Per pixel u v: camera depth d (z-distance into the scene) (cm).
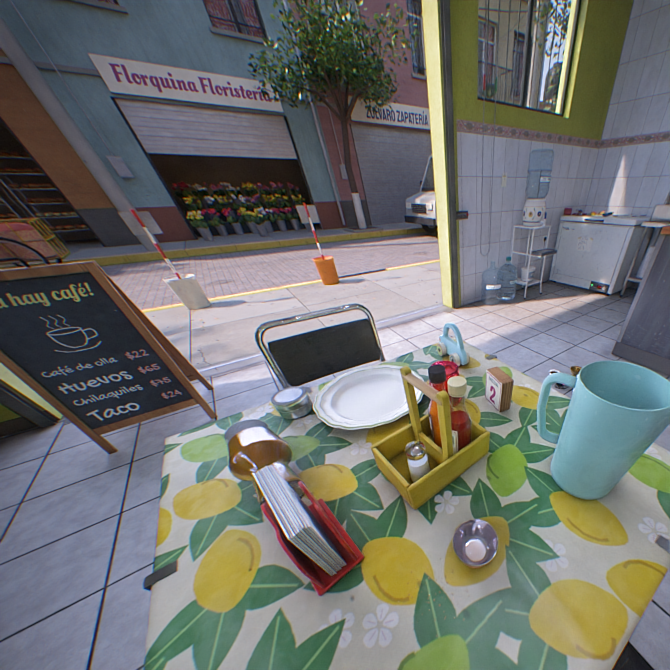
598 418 32.3
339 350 95.5
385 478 46.8
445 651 29.2
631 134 316.5
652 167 314.9
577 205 375.1
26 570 104.1
